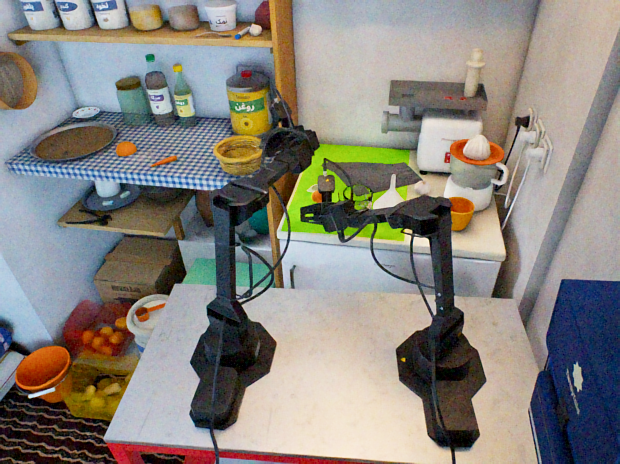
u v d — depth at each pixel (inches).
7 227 66.06
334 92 68.23
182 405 41.35
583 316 24.97
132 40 60.03
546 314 48.17
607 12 36.41
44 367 75.46
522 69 61.19
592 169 40.20
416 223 34.78
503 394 41.33
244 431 39.26
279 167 42.24
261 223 77.57
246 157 57.72
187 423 39.97
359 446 37.96
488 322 47.90
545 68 51.18
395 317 48.78
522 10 57.13
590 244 39.20
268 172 41.56
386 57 63.72
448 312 39.25
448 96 58.94
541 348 48.71
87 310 85.68
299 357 45.09
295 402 41.27
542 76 52.02
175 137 69.26
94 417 71.40
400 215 35.81
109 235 90.27
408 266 54.94
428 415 39.57
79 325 83.81
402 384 42.42
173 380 43.43
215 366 42.05
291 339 46.86
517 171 58.93
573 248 42.73
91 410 73.13
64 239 77.87
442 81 64.27
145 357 45.60
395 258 54.56
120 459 41.22
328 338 46.83
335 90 68.01
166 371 44.24
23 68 63.93
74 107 77.33
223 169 60.64
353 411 40.43
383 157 68.91
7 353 75.49
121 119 74.98
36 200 70.97
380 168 65.83
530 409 32.09
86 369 79.28
